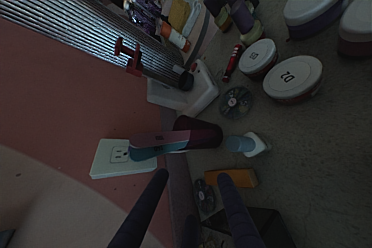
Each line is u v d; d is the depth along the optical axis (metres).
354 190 0.089
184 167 0.280
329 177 0.100
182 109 0.275
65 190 0.159
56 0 0.282
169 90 0.252
